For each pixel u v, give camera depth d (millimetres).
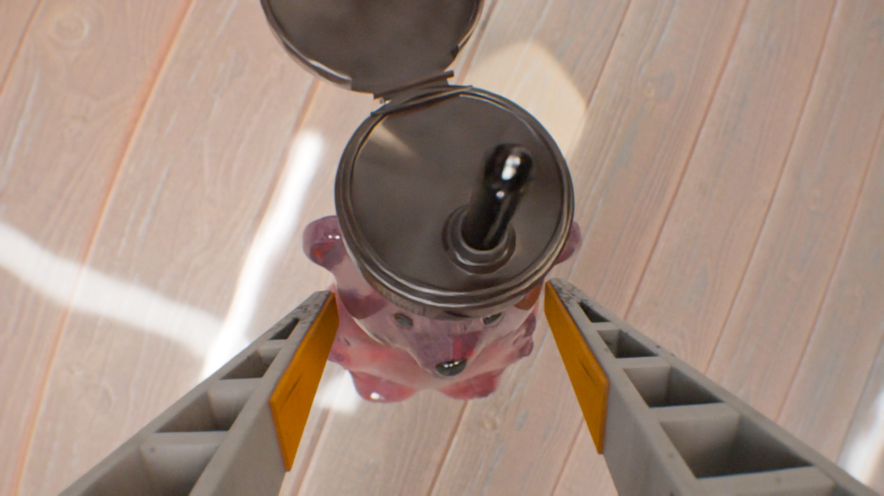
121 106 271
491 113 91
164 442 72
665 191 342
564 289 124
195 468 73
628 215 338
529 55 315
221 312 293
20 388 273
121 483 68
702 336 358
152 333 286
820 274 376
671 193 343
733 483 60
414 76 96
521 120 91
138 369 286
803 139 362
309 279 301
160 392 290
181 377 291
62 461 281
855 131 371
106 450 286
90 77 266
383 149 87
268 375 90
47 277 271
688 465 76
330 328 124
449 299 83
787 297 371
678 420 73
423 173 87
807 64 357
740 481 60
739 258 359
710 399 79
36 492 279
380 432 318
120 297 281
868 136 375
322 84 292
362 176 86
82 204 272
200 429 85
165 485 74
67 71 263
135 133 274
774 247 364
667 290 349
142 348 286
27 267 268
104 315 280
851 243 380
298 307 121
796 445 65
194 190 283
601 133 329
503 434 335
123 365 284
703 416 73
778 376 376
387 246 84
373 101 299
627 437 77
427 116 89
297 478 311
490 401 331
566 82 321
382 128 88
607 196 334
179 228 284
